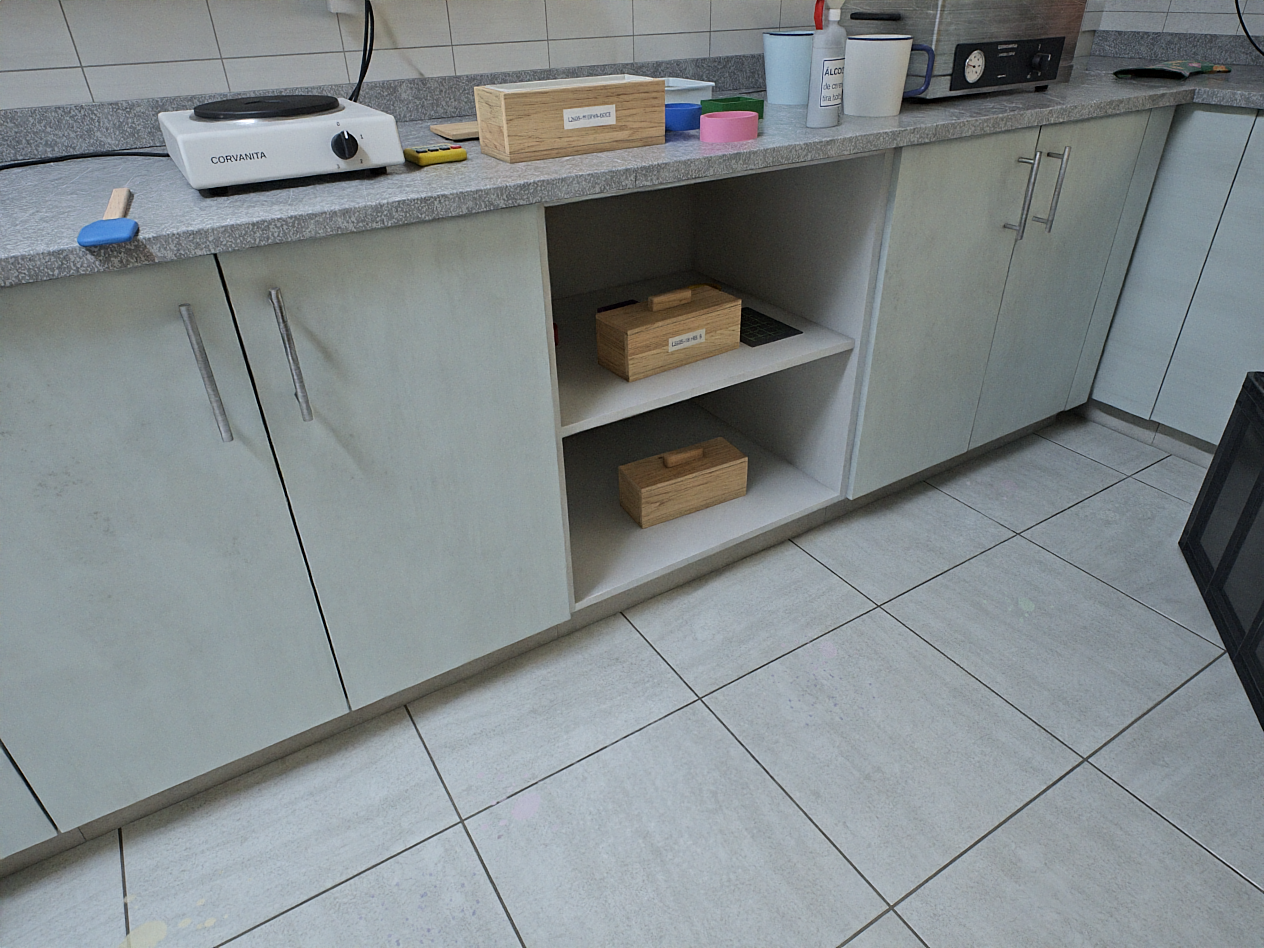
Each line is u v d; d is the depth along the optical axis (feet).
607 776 4.218
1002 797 4.067
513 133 3.598
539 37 5.144
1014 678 4.756
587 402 4.480
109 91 4.106
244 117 3.290
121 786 3.651
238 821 4.024
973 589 5.454
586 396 4.545
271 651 3.766
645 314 4.730
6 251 2.552
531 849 3.868
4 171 3.734
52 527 3.023
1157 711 4.522
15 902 3.678
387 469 3.677
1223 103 5.589
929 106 5.056
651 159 3.684
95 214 2.961
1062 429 7.352
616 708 4.613
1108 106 5.232
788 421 6.047
